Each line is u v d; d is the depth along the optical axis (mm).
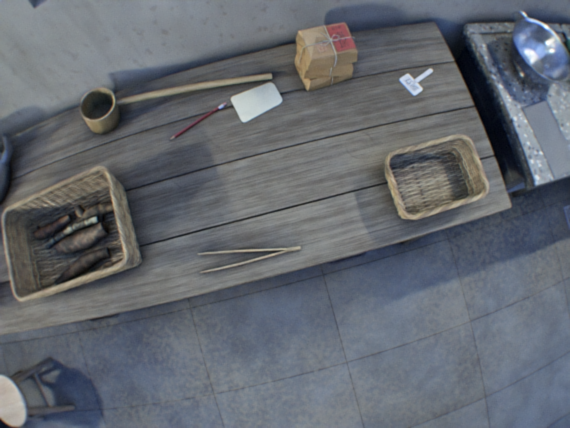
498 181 995
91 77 963
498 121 1158
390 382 1674
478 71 1179
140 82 1073
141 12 795
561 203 1825
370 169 999
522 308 1728
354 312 1734
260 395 1665
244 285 1756
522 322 1715
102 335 1707
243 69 1052
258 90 1036
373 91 1040
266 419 1644
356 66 1054
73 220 971
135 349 1698
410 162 1003
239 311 1735
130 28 835
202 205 982
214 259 959
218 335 1715
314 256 960
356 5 983
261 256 960
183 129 1013
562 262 1767
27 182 996
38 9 632
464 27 1128
